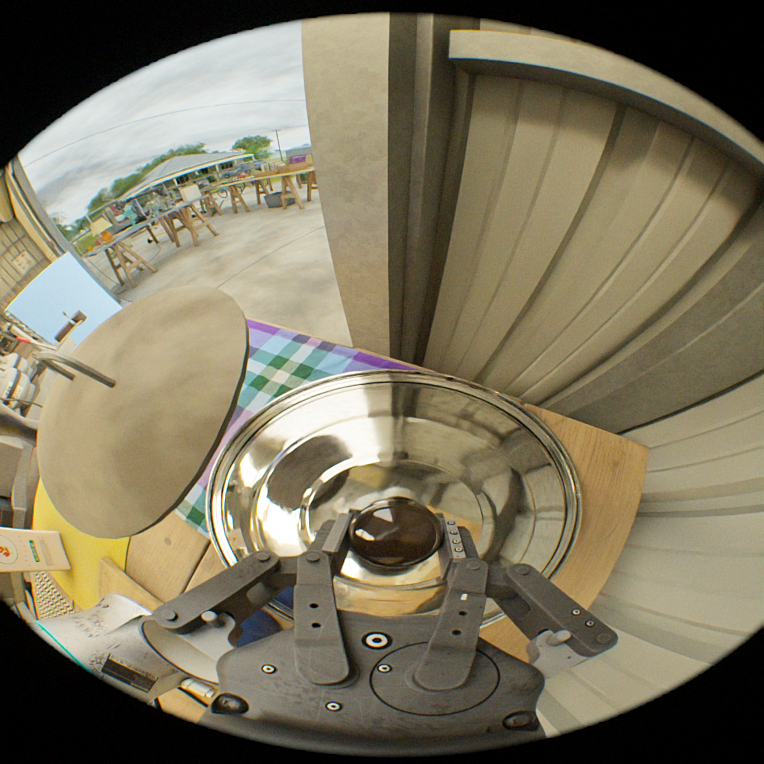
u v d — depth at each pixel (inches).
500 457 6.09
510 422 7.18
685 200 3.51
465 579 2.53
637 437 12.61
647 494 9.14
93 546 4.10
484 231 11.10
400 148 5.26
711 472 5.63
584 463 7.34
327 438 6.32
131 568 4.14
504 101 2.95
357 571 4.25
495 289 14.78
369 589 4.10
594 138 3.24
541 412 8.44
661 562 4.87
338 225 9.14
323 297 60.10
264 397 8.58
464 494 5.32
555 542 5.10
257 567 2.45
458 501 5.22
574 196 6.80
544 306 15.04
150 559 4.68
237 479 6.01
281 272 67.67
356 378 8.76
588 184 5.81
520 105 2.93
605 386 12.39
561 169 5.70
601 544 5.58
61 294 31.27
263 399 8.54
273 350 9.72
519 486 5.64
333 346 9.81
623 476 6.93
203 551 5.42
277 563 2.68
